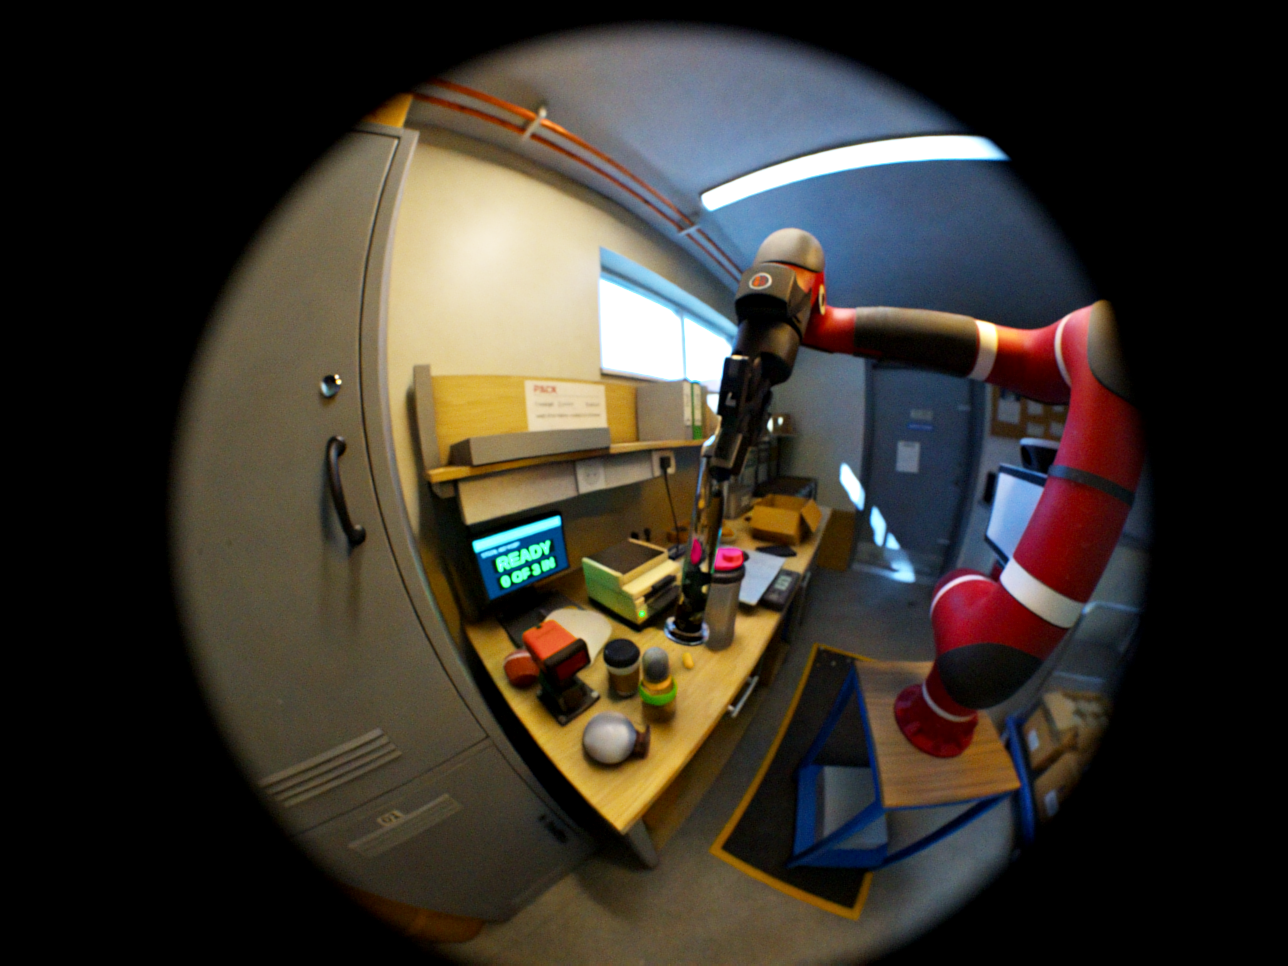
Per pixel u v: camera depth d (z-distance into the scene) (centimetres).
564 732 36.6
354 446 17.2
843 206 63.2
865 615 176.3
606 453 66.0
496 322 59.8
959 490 173.7
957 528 176.0
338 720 14.9
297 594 13.3
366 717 17.7
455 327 51.9
